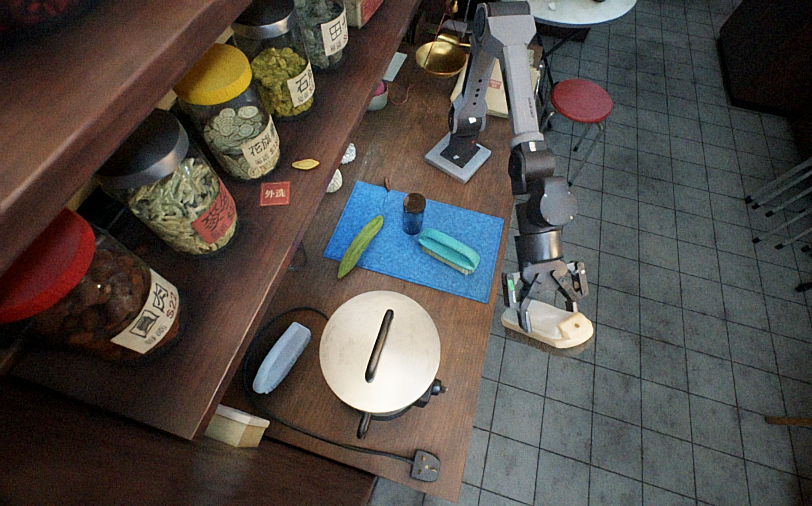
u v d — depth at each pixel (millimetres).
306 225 503
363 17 678
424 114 1133
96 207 437
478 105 864
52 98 193
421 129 1102
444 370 770
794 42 2089
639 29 2883
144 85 211
